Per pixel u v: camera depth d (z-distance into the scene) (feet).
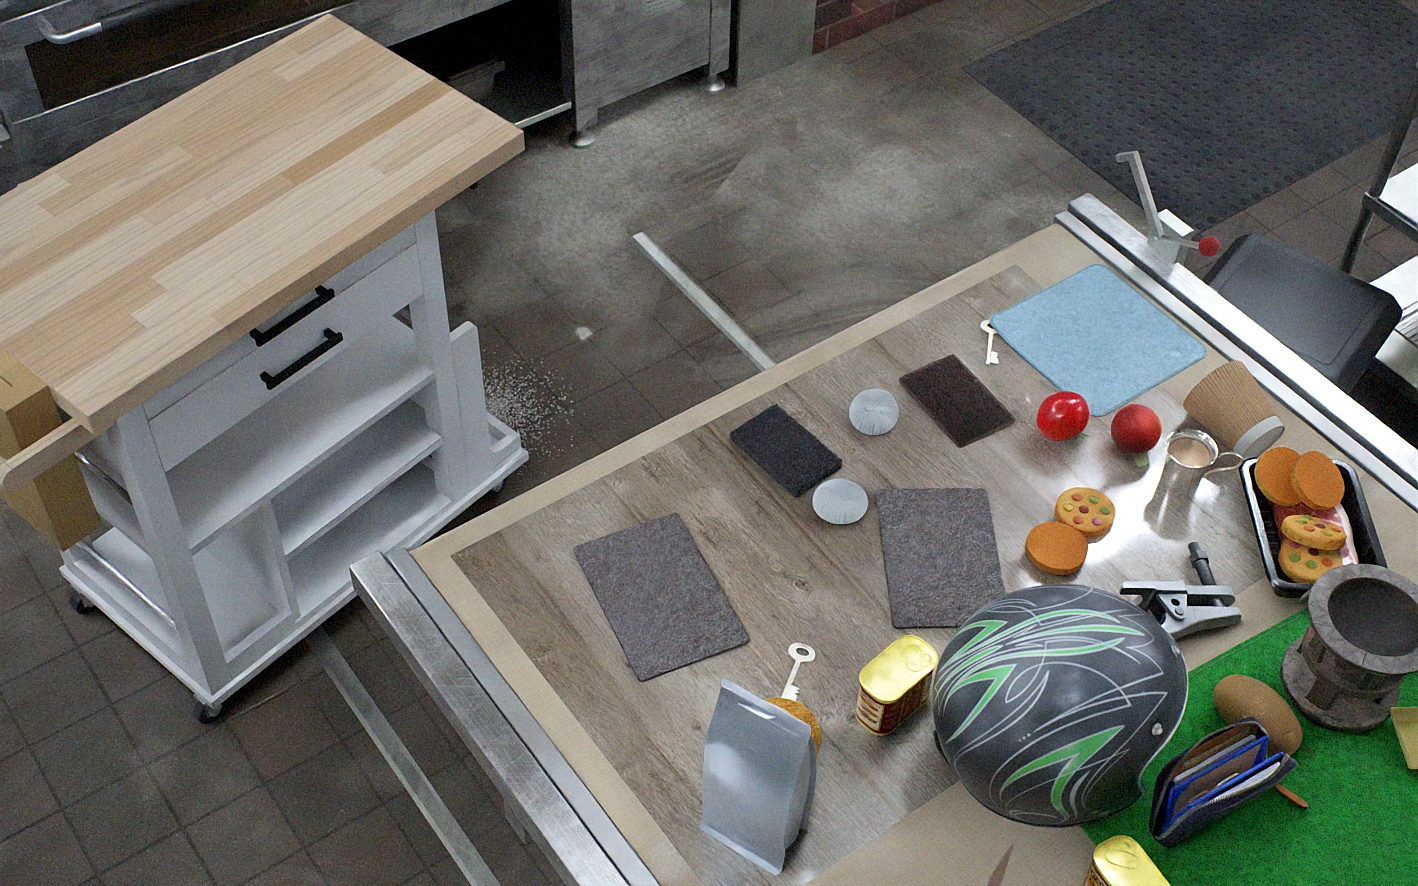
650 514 7.632
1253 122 14.305
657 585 7.352
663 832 6.610
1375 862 6.617
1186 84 14.615
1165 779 6.464
